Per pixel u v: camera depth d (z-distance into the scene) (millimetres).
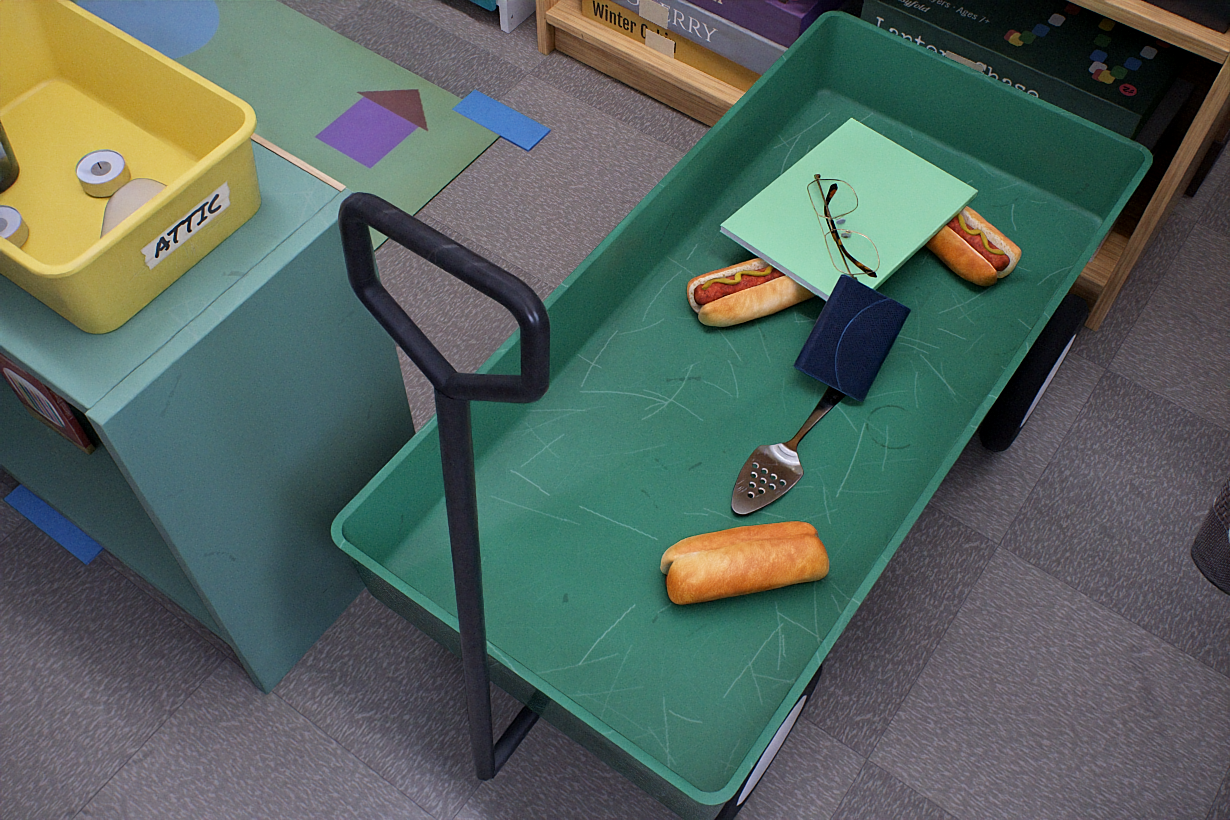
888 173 1339
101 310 875
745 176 1410
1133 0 1250
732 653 1087
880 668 1314
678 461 1197
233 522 1063
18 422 1355
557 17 1774
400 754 1256
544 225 1659
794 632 1099
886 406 1236
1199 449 1472
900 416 1229
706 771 1029
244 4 1899
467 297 1588
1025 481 1445
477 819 1221
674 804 986
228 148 883
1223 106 1299
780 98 1402
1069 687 1305
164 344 898
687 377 1253
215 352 922
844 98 1480
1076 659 1322
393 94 1791
